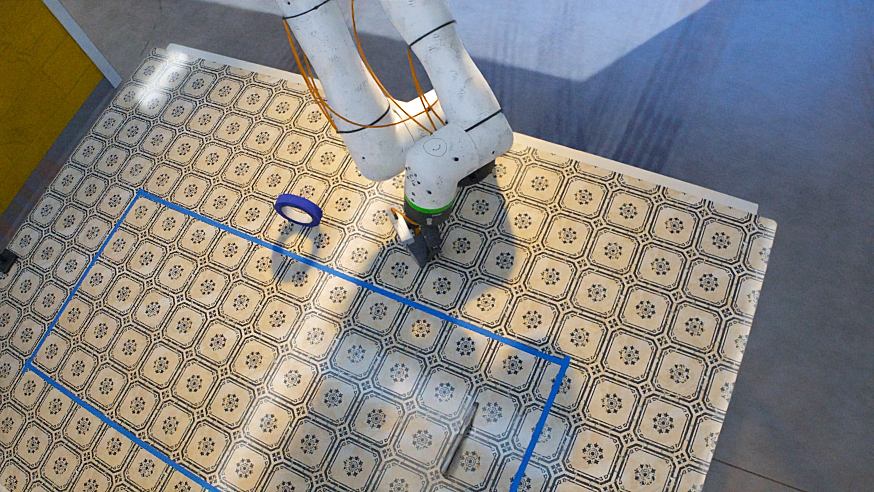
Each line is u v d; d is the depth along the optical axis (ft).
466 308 4.692
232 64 6.306
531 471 4.095
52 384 4.974
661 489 3.902
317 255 5.107
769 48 8.439
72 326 5.199
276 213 5.360
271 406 4.592
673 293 4.476
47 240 5.683
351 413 4.474
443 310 4.715
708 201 4.752
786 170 7.559
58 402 4.889
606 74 8.669
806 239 7.117
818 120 7.799
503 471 4.125
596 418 4.179
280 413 4.557
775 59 8.338
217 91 6.152
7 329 5.305
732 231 4.609
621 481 3.969
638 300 4.498
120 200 5.736
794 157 7.620
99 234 5.599
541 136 8.375
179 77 6.349
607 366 4.324
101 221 5.664
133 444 4.624
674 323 4.377
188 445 4.554
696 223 4.688
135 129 6.123
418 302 4.777
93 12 11.427
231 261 5.219
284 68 9.747
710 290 4.438
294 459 4.386
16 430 4.834
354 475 4.270
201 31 10.526
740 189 7.552
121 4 11.358
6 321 5.347
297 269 5.079
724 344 4.248
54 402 4.895
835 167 7.461
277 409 4.575
